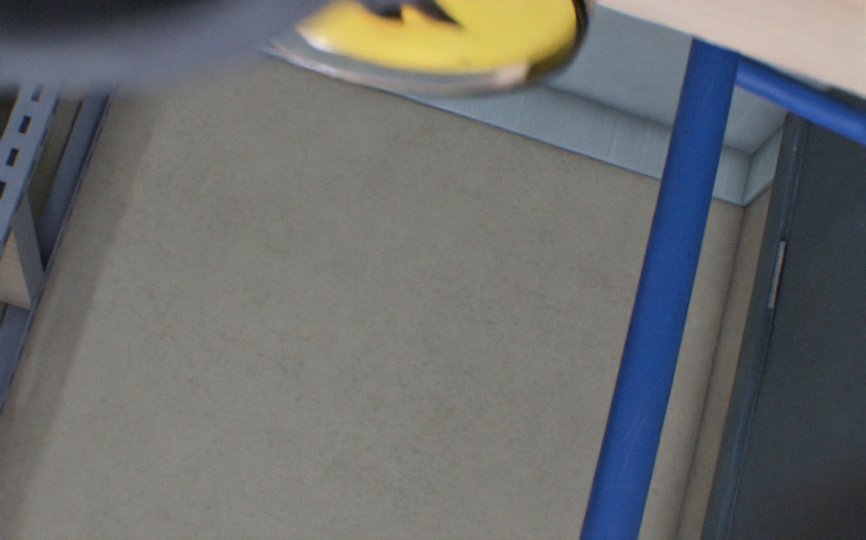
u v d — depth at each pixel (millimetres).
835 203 1788
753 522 1733
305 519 1928
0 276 1790
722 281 2125
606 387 2050
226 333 1975
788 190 1953
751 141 2141
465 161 2102
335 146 2073
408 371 2006
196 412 1939
